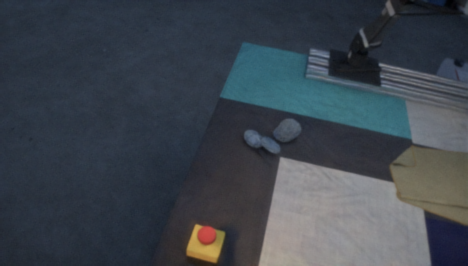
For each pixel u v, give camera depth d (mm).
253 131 1170
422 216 1020
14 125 2327
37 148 2208
